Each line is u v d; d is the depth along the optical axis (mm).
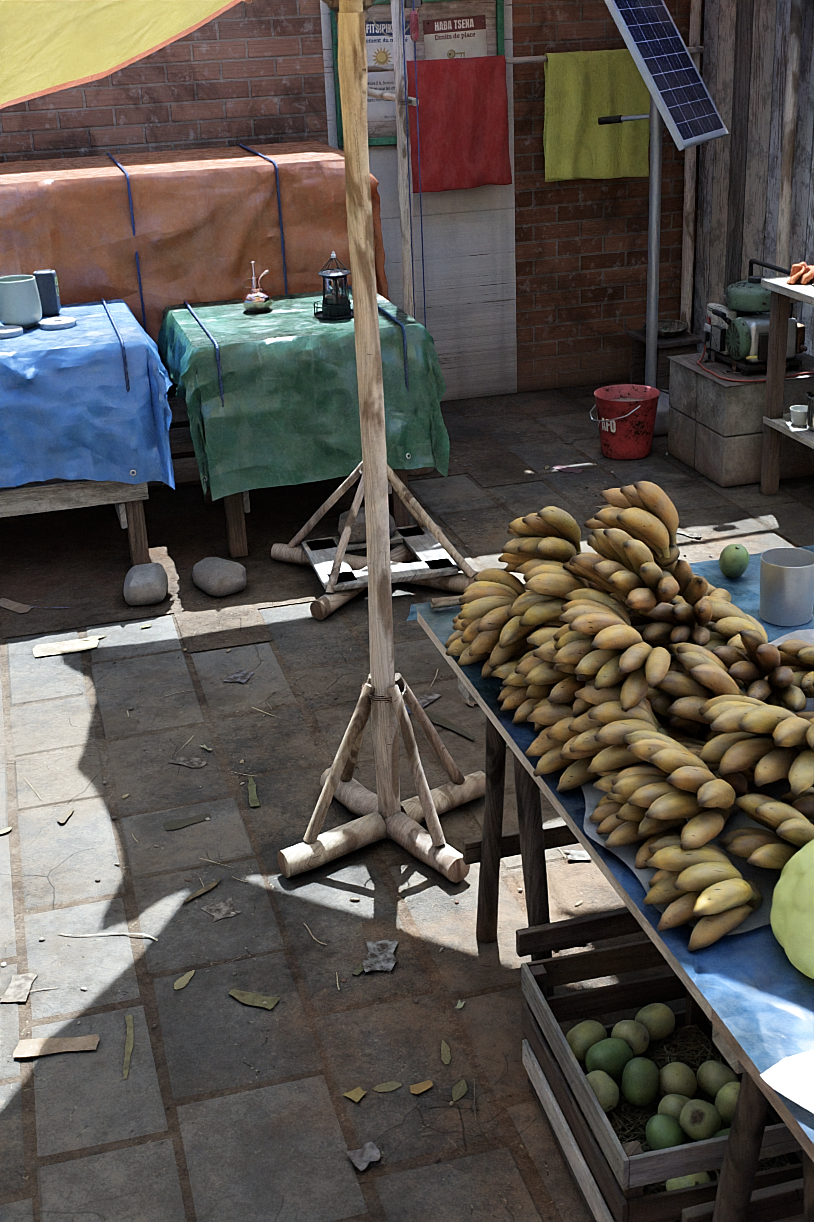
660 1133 2261
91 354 4667
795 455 5622
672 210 6883
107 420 4739
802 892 1672
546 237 6765
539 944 2627
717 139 6604
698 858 1790
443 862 3191
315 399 4878
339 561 4613
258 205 5469
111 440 4751
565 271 6851
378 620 3150
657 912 1829
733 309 5583
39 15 2388
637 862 1907
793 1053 1580
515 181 6628
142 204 5372
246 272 5569
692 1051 2518
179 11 2181
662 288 7015
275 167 5451
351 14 2658
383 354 4911
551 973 2532
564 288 6880
